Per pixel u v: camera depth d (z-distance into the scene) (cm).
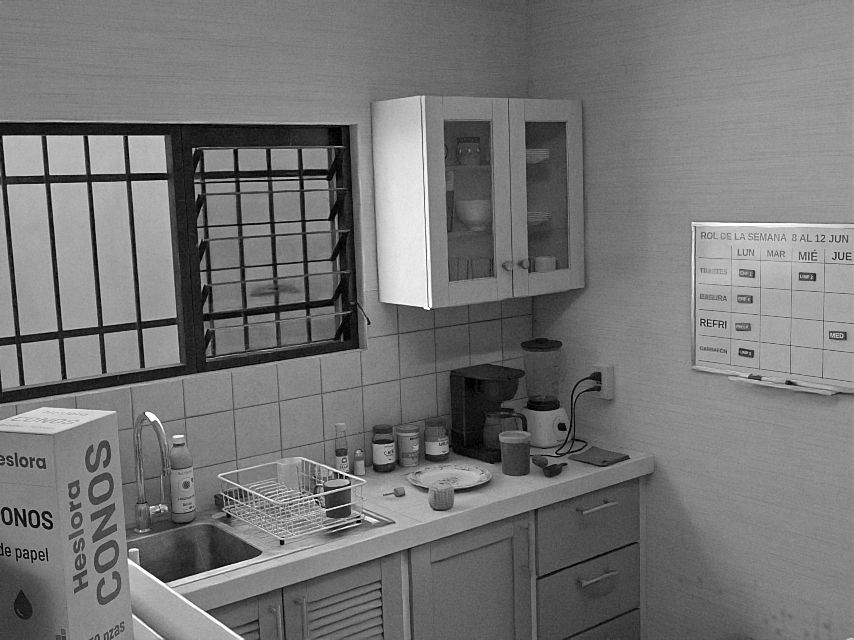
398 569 285.8
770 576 317.7
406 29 341.1
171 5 290.0
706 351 325.9
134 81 285.1
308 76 319.5
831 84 283.7
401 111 321.6
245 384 315.0
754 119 304.0
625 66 340.3
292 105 316.8
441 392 364.2
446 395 365.7
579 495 329.8
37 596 84.9
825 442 297.6
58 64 271.9
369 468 344.2
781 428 308.7
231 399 312.4
